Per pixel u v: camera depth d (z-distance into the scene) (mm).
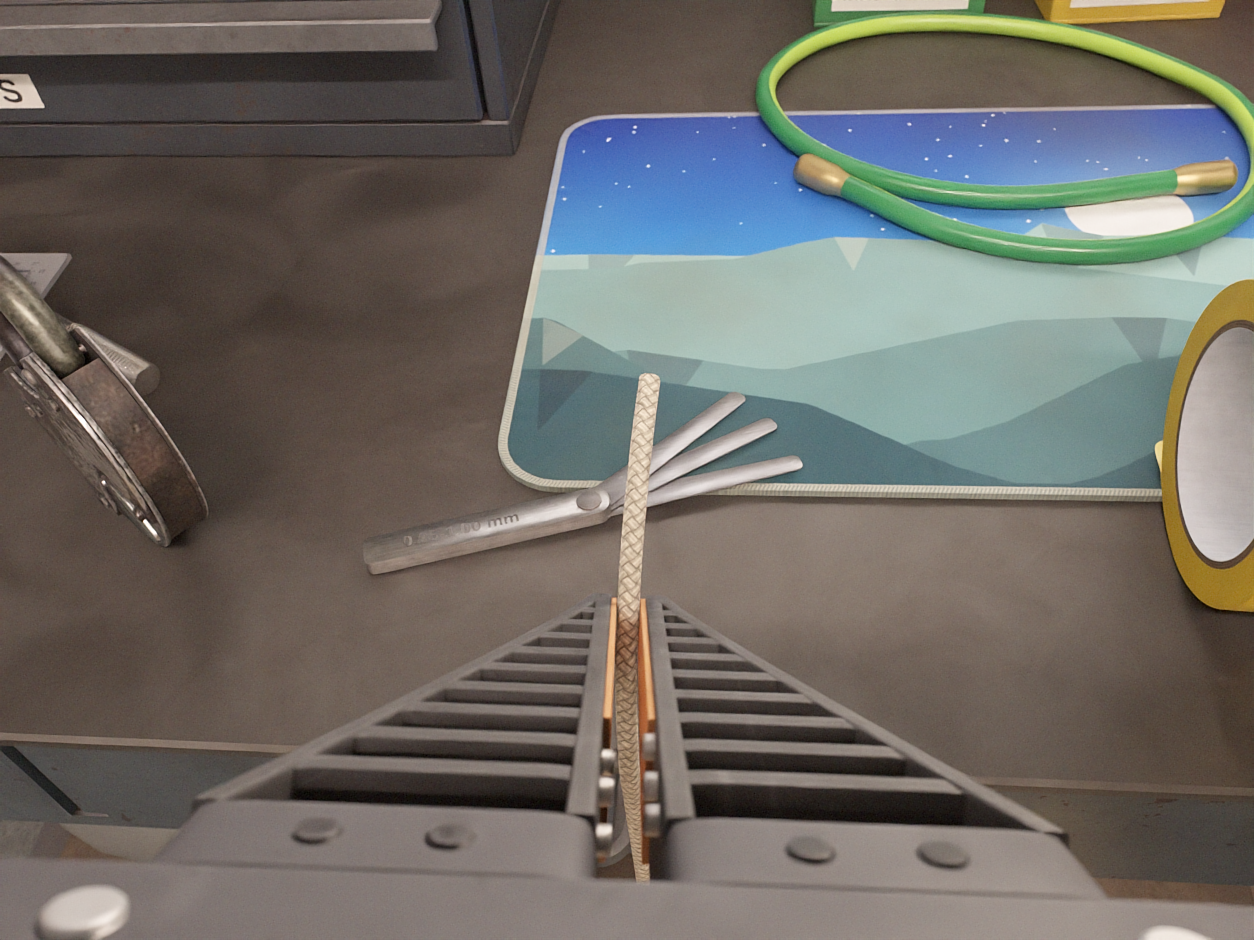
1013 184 533
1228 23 641
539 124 608
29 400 394
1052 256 482
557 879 82
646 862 139
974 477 404
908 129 574
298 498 423
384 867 91
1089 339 453
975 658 355
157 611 389
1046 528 391
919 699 346
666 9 699
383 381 467
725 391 444
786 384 445
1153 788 323
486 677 154
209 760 417
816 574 383
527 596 384
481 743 123
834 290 485
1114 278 479
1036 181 534
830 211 527
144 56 556
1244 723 334
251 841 94
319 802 113
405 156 593
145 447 350
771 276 495
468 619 378
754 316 476
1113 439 413
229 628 382
